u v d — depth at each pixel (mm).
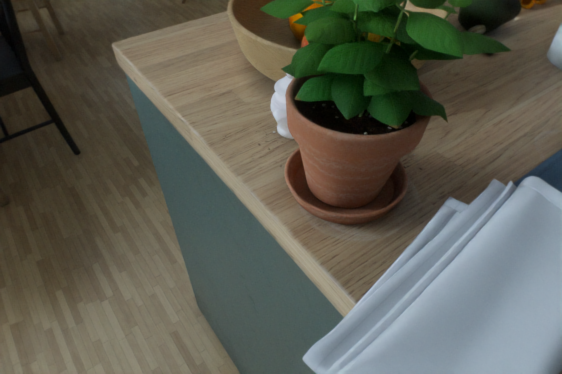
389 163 355
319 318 438
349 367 275
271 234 436
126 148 1876
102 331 1265
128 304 1329
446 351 274
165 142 677
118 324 1281
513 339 272
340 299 361
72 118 2039
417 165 460
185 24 716
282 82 453
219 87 575
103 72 2347
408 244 384
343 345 291
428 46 238
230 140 493
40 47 2579
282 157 471
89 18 2872
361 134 345
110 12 2937
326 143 325
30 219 1581
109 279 1395
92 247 1488
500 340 273
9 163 1809
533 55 639
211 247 744
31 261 1445
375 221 403
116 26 2771
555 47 613
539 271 294
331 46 307
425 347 275
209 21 724
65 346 1229
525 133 500
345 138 314
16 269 1421
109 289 1368
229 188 501
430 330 279
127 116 2049
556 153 472
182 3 3033
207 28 704
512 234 306
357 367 274
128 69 648
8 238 1516
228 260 676
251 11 632
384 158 331
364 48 276
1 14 1556
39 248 1485
